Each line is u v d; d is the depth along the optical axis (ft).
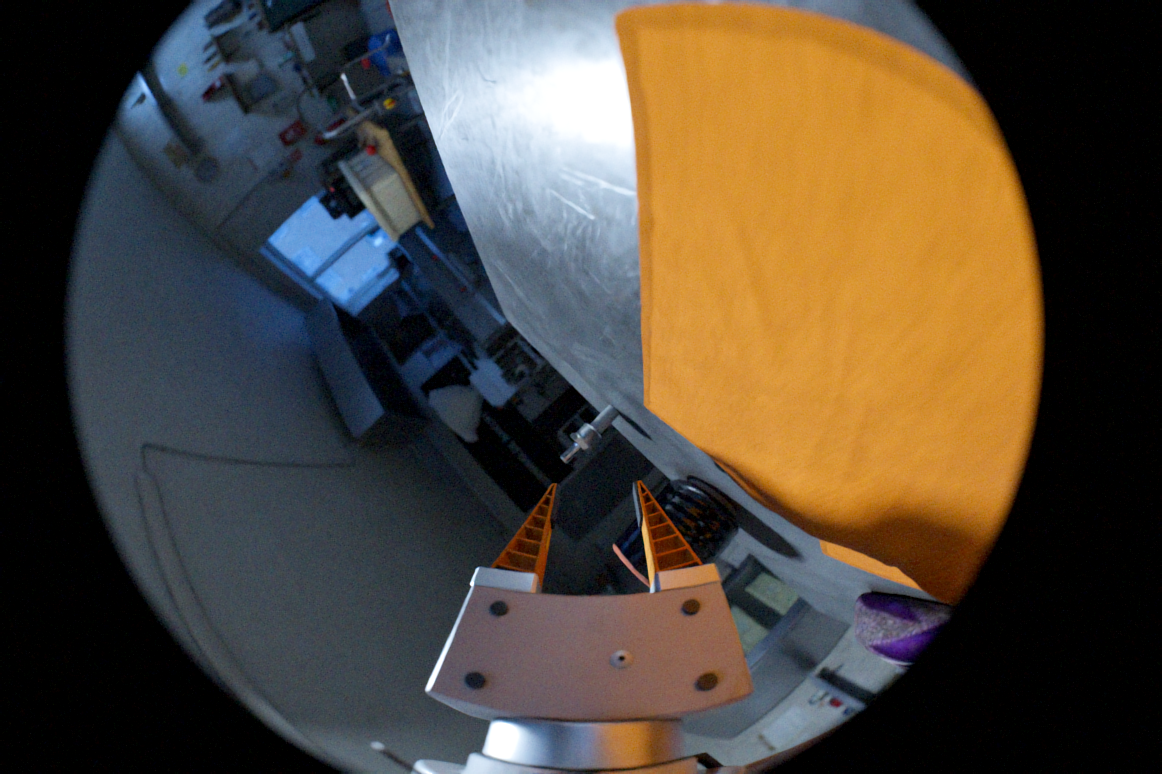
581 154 0.224
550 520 0.438
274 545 2.624
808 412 0.193
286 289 9.575
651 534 0.361
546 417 15.552
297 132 5.716
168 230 2.714
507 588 0.273
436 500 10.196
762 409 0.254
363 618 2.923
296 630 1.500
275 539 2.755
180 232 3.333
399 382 11.616
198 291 3.924
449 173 0.500
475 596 0.229
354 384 8.064
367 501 6.490
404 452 11.249
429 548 7.044
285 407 5.922
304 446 5.687
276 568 2.255
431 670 2.706
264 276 8.214
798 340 0.167
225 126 3.292
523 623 0.195
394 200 4.154
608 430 15.190
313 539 3.670
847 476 0.166
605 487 13.995
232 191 5.012
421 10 0.168
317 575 2.974
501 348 9.661
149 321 1.789
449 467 14.409
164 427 1.546
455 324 11.344
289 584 2.224
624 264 0.300
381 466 8.723
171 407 1.912
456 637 0.169
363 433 7.534
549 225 0.365
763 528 0.486
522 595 0.234
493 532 11.802
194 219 4.070
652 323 0.329
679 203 0.183
